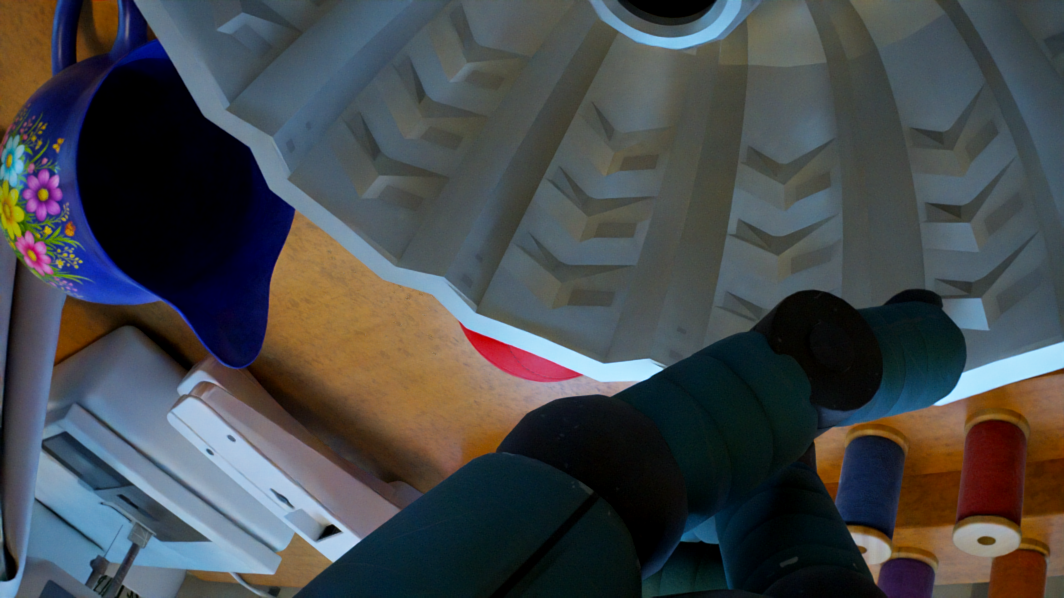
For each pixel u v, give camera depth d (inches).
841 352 3.69
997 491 11.85
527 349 10.33
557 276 10.21
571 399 3.33
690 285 10.06
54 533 28.34
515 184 10.34
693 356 3.65
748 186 10.37
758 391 3.48
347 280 17.15
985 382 8.22
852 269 9.45
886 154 9.45
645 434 3.19
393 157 9.99
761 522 3.67
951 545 14.07
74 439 20.76
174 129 15.18
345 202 9.67
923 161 9.27
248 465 19.02
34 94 12.31
